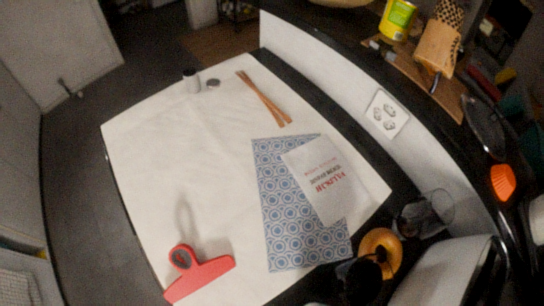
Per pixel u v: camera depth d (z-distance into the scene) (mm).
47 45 1499
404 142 381
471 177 205
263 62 626
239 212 407
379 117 418
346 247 351
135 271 1150
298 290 325
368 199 394
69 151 1660
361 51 333
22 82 1544
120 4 2877
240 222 396
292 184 424
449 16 186
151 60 2201
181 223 403
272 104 520
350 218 379
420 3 2928
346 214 382
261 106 533
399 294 263
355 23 395
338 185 414
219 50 2171
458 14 172
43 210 1343
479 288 135
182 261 361
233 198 421
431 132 261
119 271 1148
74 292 1055
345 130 483
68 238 1258
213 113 533
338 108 519
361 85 422
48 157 1653
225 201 420
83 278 1113
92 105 1932
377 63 314
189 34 2426
